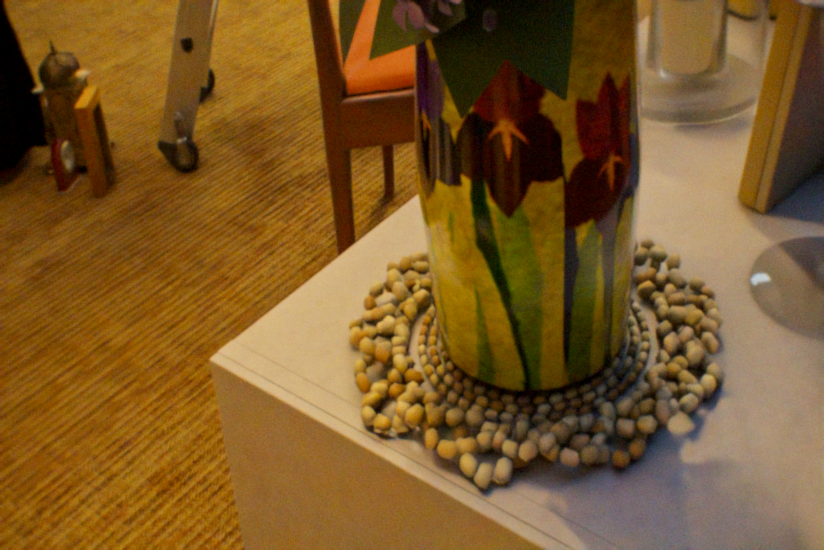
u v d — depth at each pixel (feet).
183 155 8.680
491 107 1.247
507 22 1.114
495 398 1.449
